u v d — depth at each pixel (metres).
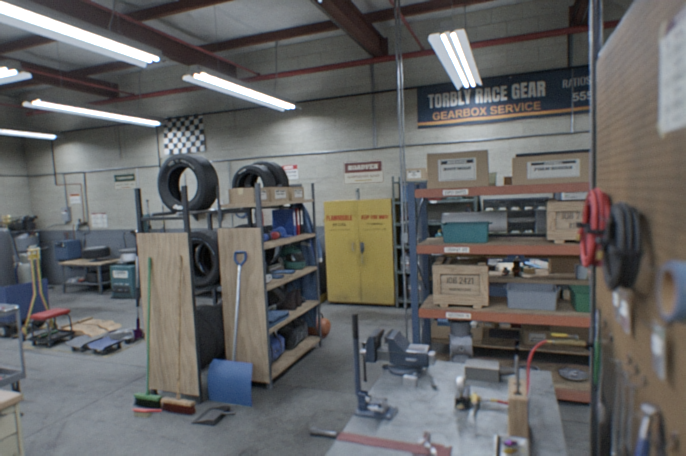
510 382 1.679
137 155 8.893
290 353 4.716
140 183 8.931
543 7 6.122
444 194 3.750
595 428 1.876
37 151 9.891
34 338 5.679
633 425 1.227
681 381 0.868
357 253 6.901
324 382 4.243
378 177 7.170
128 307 7.588
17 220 9.669
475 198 6.210
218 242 4.270
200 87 7.911
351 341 5.366
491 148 6.526
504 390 1.944
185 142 8.408
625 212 1.090
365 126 7.172
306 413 3.662
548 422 1.669
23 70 4.714
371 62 6.787
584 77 6.013
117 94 8.917
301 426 3.462
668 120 0.918
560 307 3.761
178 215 3.861
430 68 6.730
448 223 4.193
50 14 3.442
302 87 7.498
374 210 6.747
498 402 1.799
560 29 5.847
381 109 7.054
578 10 5.968
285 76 7.332
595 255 1.447
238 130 8.015
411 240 3.883
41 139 9.812
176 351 3.939
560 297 6.355
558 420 1.680
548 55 6.154
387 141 7.066
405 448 1.426
